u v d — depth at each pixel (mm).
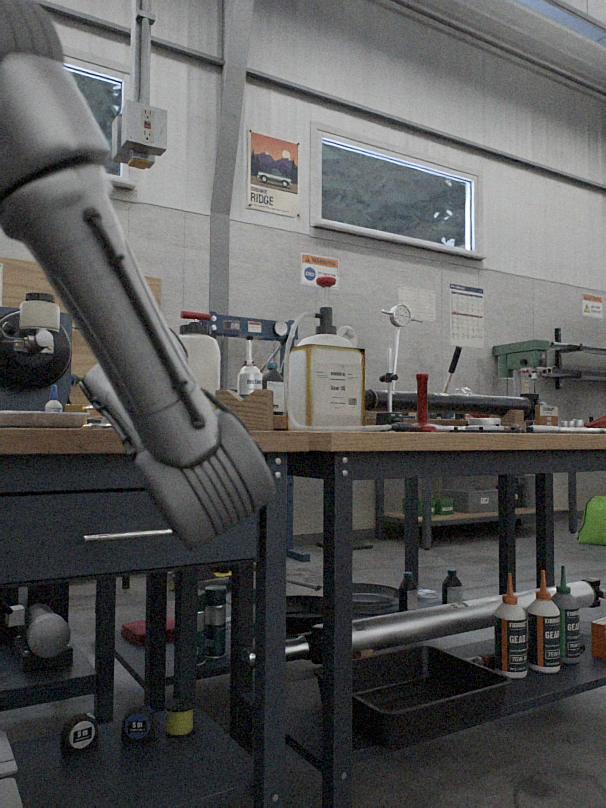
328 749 1293
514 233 6358
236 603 1675
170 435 538
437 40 5928
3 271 3950
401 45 5701
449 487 5778
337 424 1513
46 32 489
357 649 1724
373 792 1529
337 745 1281
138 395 528
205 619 1941
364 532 5276
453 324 5881
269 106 4982
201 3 4725
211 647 1923
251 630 1683
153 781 1236
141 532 1056
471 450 1463
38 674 1593
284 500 1241
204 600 1886
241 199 4826
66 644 1647
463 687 1657
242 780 1241
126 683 2190
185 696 1585
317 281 1565
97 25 4308
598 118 7134
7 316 1810
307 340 1524
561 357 6643
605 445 1711
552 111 6732
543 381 6485
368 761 1675
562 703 2048
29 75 450
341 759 1284
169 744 1384
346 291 5285
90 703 2025
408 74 5722
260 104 4945
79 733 1345
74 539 1043
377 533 5292
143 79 1656
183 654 1587
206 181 4689
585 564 4290
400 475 1396
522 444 1546
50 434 1000
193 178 4638
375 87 5531
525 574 3966
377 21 5572
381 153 5531
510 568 2406
